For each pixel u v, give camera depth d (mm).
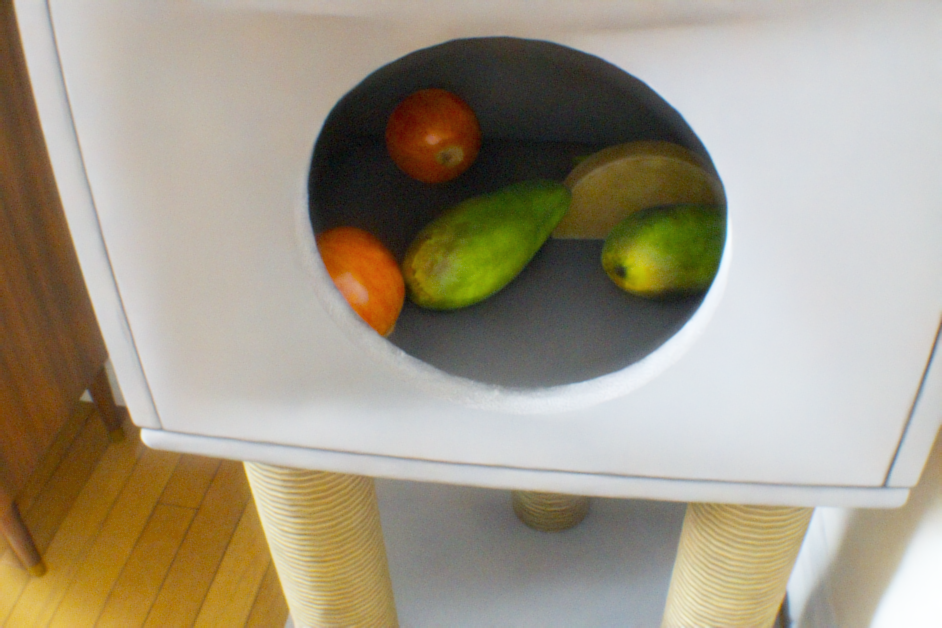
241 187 379
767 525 508
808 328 377
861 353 380
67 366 876
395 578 884
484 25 320
